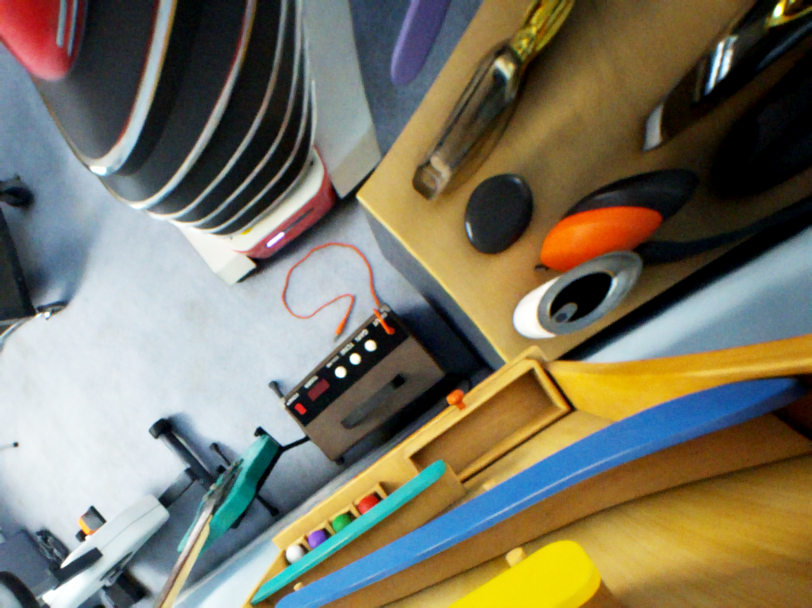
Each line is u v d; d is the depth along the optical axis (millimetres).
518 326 427
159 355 1354
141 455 1621
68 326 1466
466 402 403
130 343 1381
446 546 248
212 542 918
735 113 342
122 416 1569
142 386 1454
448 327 884
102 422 1635
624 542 172
